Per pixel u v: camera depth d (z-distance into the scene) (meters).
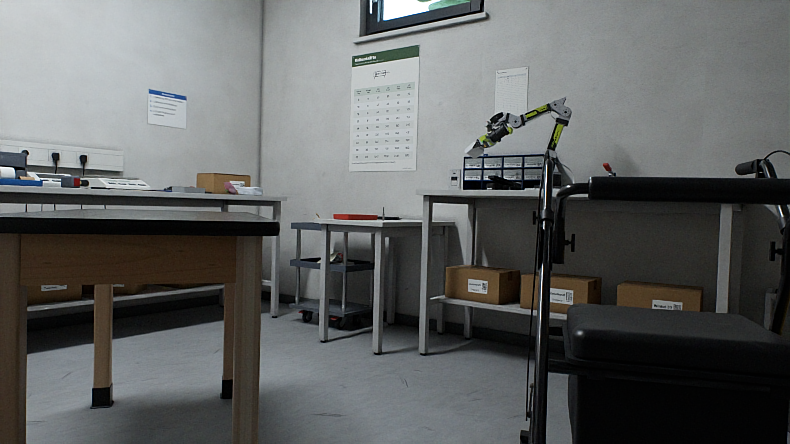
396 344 3.282
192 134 4.184
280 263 4.567
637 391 1.062
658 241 2.889
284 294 4.536
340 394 2.388
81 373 2.571
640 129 2.937
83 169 3.483
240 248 1.259
